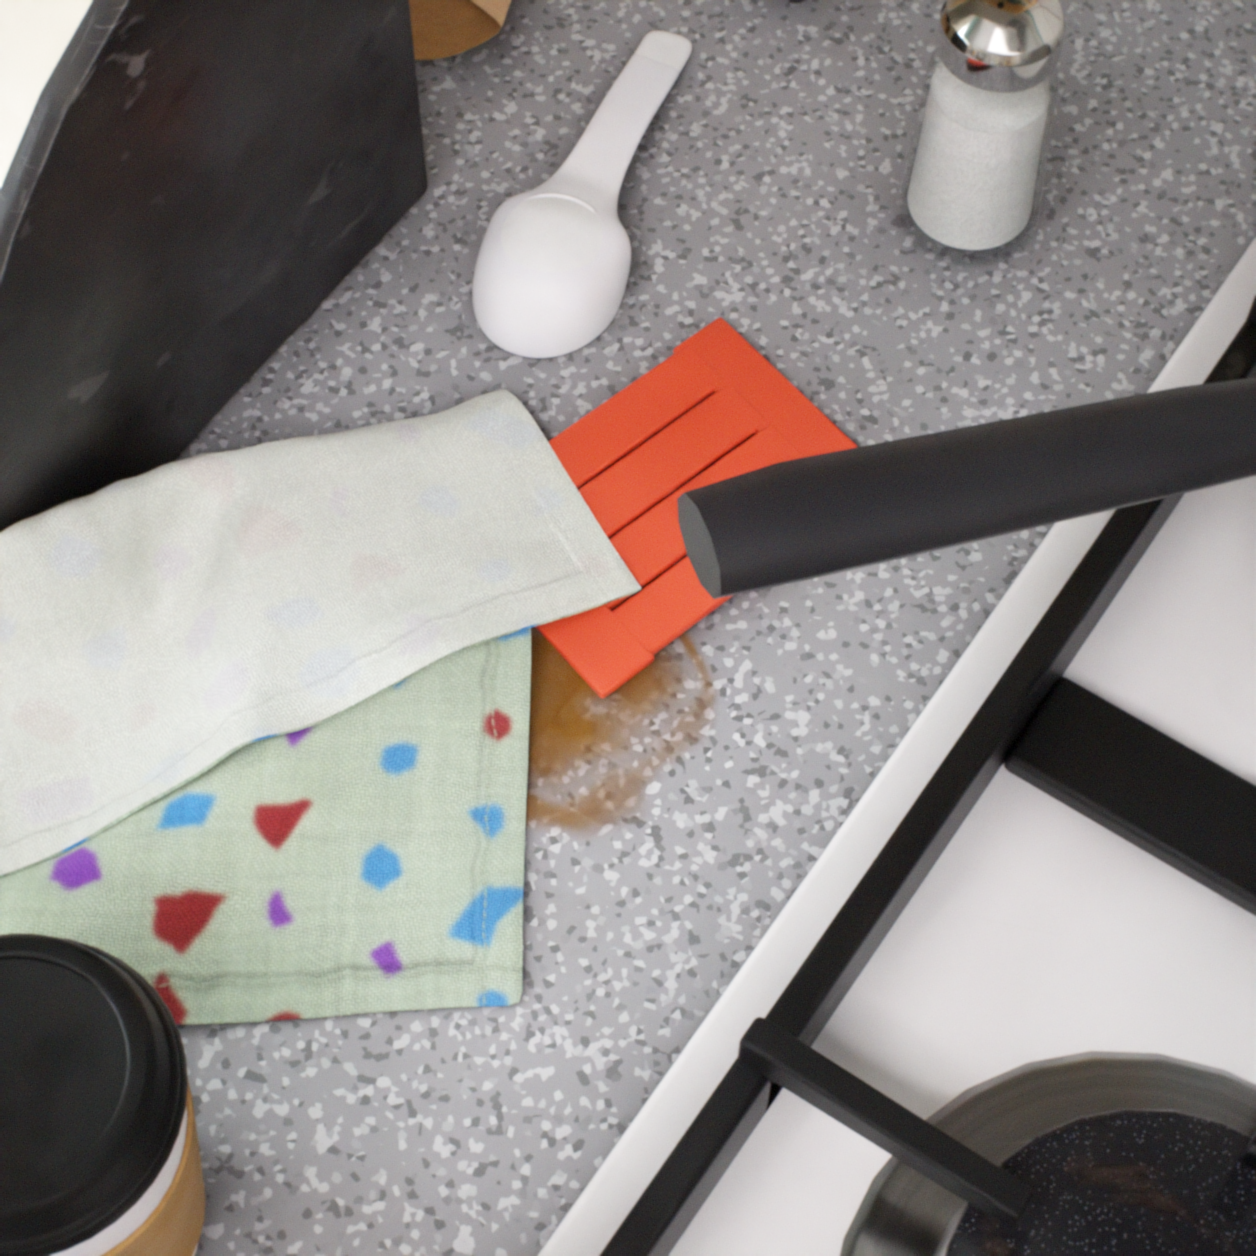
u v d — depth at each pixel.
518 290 0.663
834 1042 0.563
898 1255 0.534
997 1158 0.545
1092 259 0.691
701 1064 0.561
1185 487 0.481
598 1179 0.547
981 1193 0.502
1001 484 0.463
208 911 0.578
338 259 0.676
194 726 0.601
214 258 0.618
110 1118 0.452
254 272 0.639
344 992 0.575
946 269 0.689
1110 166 0.709
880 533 0.454
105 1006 0.463
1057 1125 0.549
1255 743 0.603
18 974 0.466
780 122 0.718
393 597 0.614
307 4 0.594
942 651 0.624
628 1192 0.545
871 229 0.696
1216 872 0.572
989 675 0.614
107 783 0.599
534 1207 0.549
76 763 0.605
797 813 0.600
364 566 0.620
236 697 0.596
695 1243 0.539
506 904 0.586
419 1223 0.547
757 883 0.591
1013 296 0.684
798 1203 0.543
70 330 0.577
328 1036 0.571
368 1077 0.565
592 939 0.583
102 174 0.555
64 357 0.581
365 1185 0.552
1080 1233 0.514
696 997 0.575
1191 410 0.482
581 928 0.585
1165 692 0.611
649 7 0.742
